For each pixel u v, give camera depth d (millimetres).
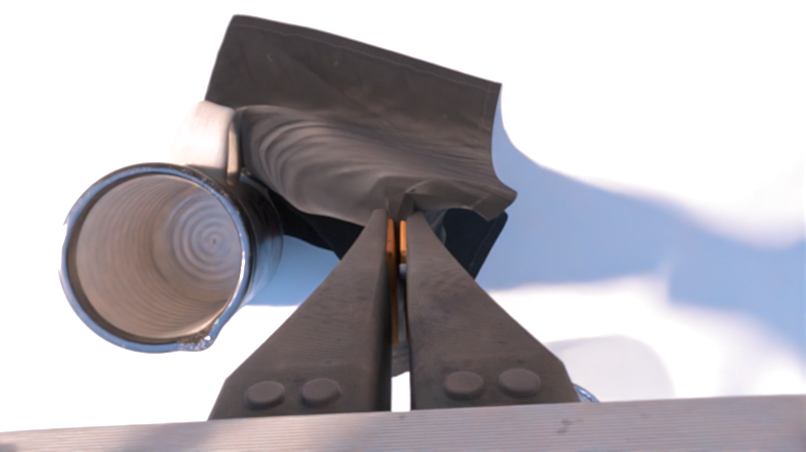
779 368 377
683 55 366
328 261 361
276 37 352
